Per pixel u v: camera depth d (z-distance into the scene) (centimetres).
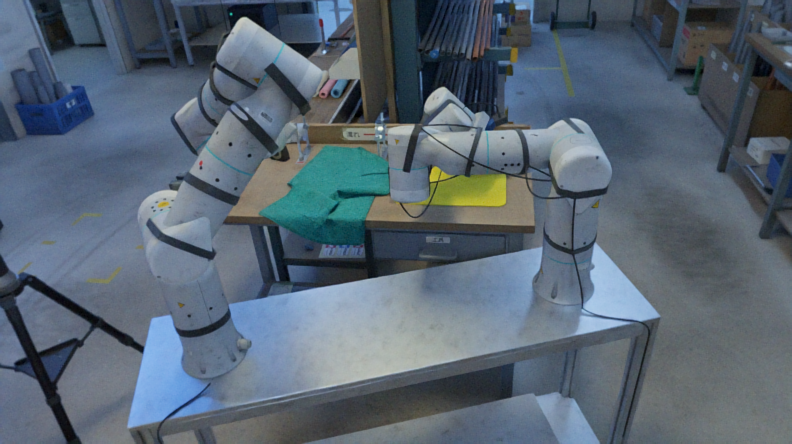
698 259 281.4
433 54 231.0
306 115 245.5
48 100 463.5
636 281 270.5
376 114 233.1
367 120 218.0
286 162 210.7
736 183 339.5
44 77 460.9
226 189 105.3
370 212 177.6
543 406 195.9
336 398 128.5
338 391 127.4
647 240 297.3
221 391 126.3
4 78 453.8
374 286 153.8
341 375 128.1
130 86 567.4
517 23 590.4
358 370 129.1
